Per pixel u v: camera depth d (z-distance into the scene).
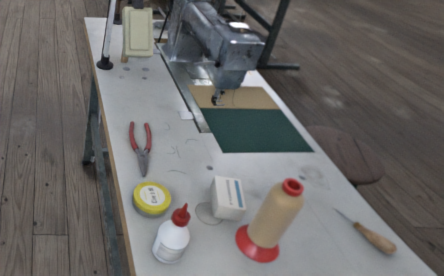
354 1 4.446
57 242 1.625
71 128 2.273
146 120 1.044
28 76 2.753
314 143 0.962
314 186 0.833
